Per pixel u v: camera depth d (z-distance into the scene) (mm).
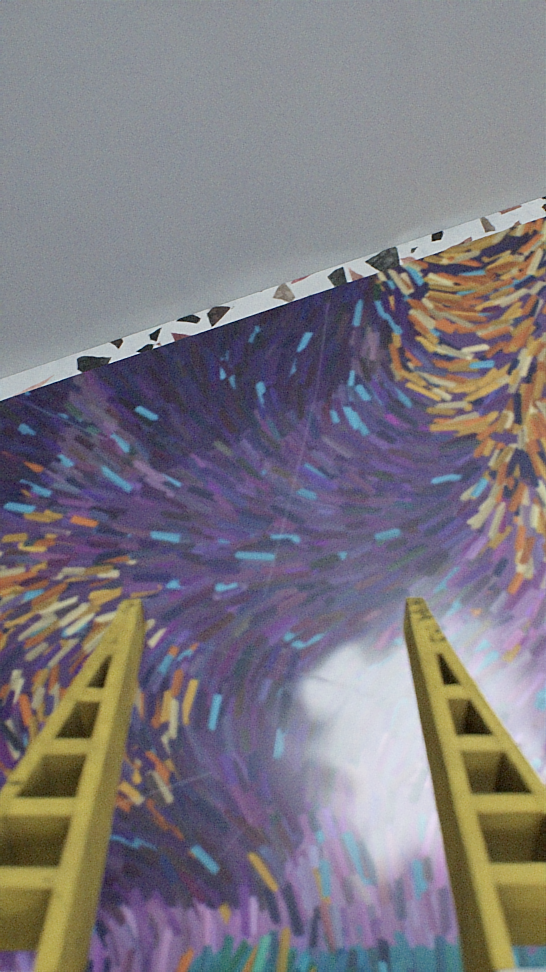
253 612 579
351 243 698
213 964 484
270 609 580
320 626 571
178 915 497
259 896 498
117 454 645
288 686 554
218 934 491
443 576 581
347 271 713
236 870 506
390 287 700
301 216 651
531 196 729
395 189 662
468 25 553
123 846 516
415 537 596
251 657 565
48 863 144
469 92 603
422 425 637
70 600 593
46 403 672
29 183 538
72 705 160
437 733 154
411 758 528
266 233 653
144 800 528
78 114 509
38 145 517
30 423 664
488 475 614
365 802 518
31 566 607
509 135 655
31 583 601
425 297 693
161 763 538
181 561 601
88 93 499
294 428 644
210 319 700
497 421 634
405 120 605
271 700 551
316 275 713
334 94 563
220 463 635
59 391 676
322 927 488
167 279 658
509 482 610
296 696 551
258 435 644
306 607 578
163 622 581
